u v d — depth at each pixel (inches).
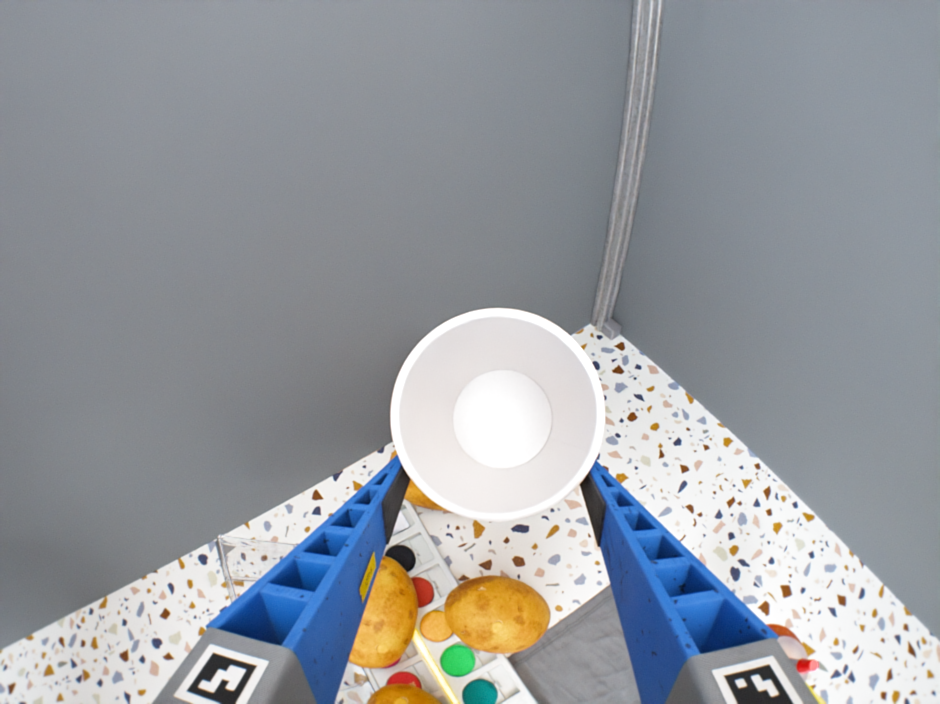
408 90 9.04
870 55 6.10
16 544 8.58
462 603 10.94
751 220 11.97
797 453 13.86
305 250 10.29
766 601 11.91
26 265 5.78
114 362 8.45
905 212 7.19
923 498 8.90
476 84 9.89
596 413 5.89
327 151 8.95
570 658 11.79
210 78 6.30
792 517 13.93
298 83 7.48
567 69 11.02
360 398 15.17
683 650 2.29
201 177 7.50
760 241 12.03
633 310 19.68
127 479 10.57
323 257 10.75
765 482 15.21
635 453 16.98
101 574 11.90
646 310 18.88
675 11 9.94
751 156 10.78
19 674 9.60
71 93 4.74
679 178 13.77
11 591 9.19
